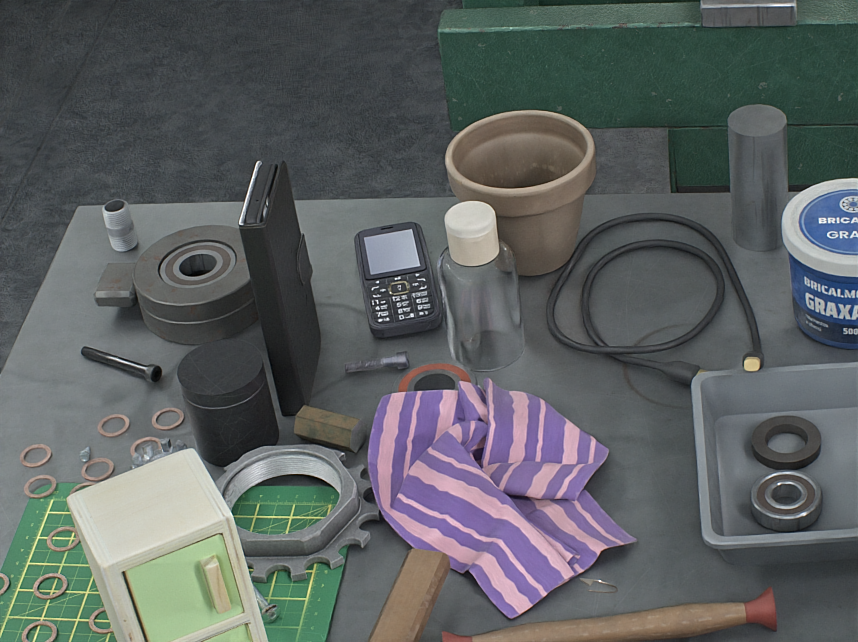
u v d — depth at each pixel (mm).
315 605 1274
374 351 1478
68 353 1525
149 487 1077
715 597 1238
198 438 1392
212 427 1373
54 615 1296
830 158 1906
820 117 1877
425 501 1326
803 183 1929
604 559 1278
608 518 1304
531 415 1375
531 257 1504
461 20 1890
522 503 1326
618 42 1859
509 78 1903
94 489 1081
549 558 1267
